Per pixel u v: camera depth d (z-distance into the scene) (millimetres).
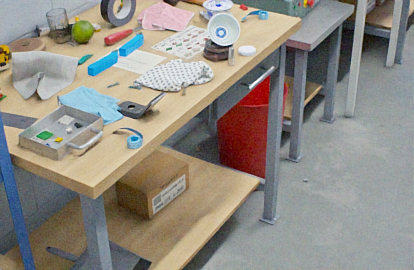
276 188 2617
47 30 2134
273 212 2669
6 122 1693
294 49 2764
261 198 2821
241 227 2666
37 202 2405
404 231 2624
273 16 2250
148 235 2338
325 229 2646
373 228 2644
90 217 1575
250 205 2783
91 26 2062
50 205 2477
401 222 2671
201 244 2297
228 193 2534
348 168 2993
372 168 2990
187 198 2512
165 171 2457
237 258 2515
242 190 2549
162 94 1671
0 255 1820
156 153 2557
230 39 1982
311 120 3345
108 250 1664
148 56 2001
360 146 3142
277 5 2756
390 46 3763
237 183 2587
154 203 2399
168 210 2453
